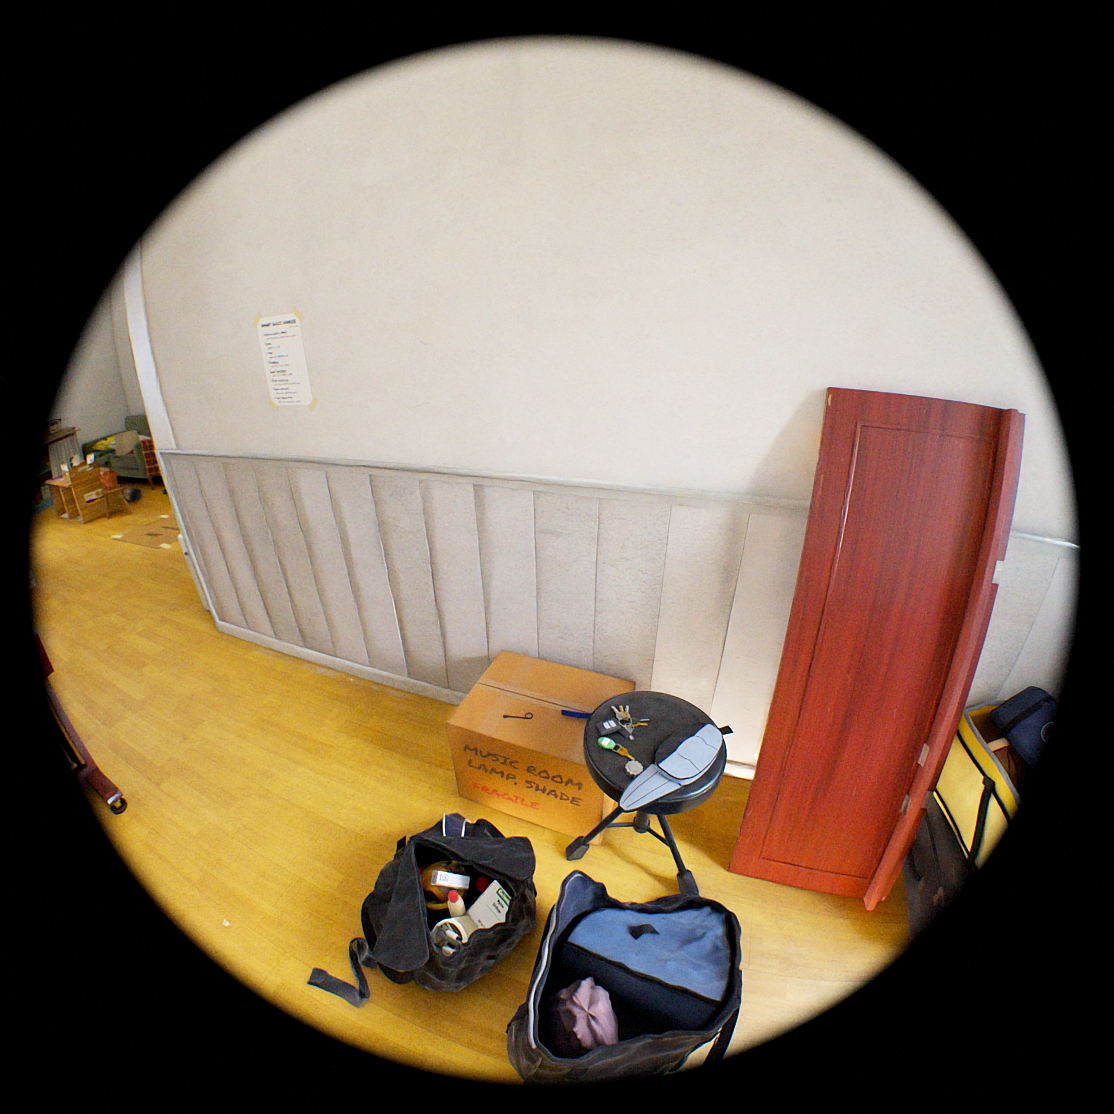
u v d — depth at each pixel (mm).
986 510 893
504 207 1042
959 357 856
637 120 870
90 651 2109
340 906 1140
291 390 1495
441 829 1210
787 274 914
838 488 995
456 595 1616
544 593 1481
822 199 826
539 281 1095
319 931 1072
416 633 1774
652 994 821
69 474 3642
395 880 1069
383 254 1189
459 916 1054
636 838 1342
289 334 1402
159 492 4714
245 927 1049
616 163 925
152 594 2669
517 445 1305
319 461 1553
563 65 851
